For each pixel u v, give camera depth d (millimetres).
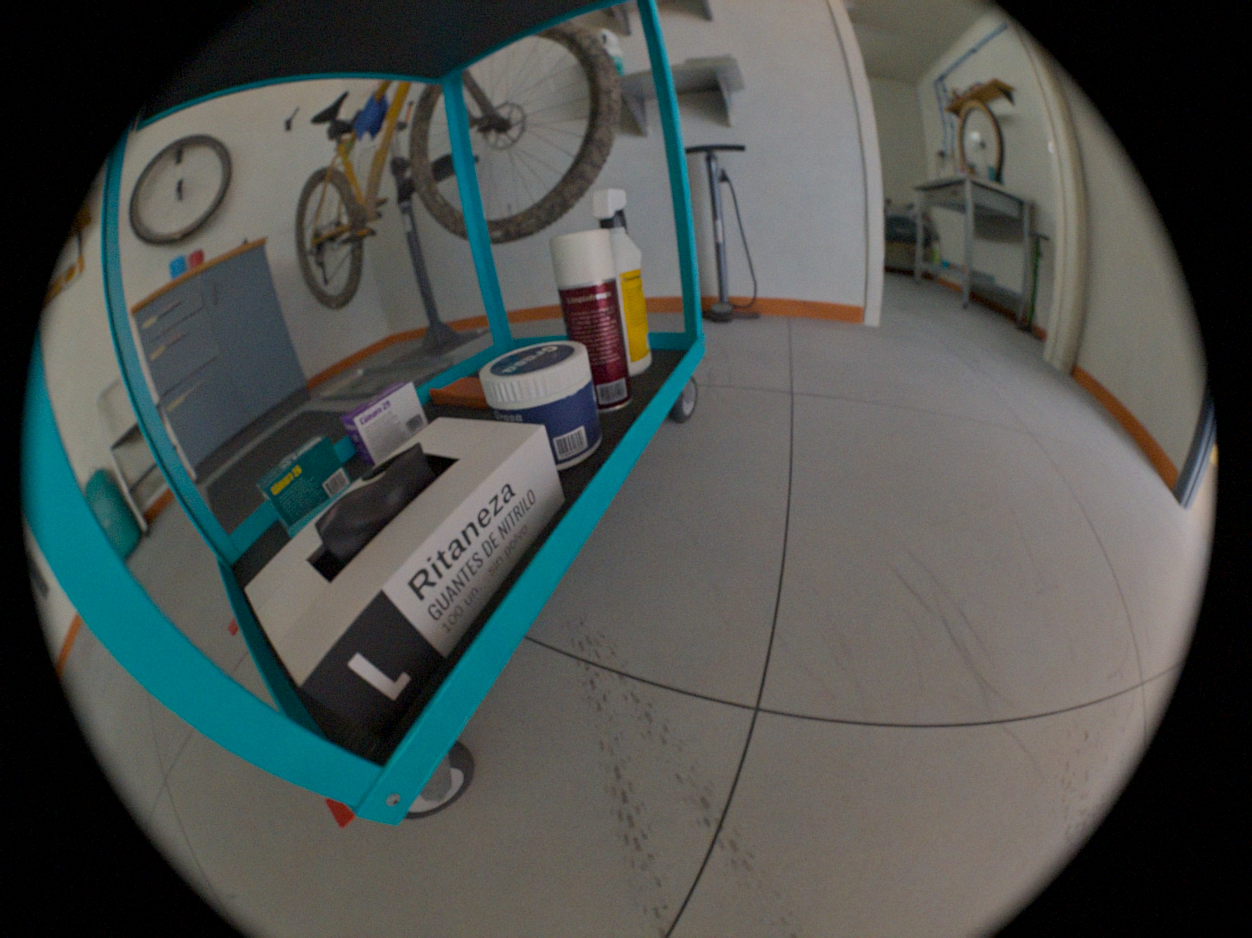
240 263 839
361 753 129
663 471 526
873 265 947
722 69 610
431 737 132
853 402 621
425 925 86
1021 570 248
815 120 723
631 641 317
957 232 1861
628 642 316
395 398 411
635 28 666
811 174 862
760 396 682
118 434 506
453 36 224
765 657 279
